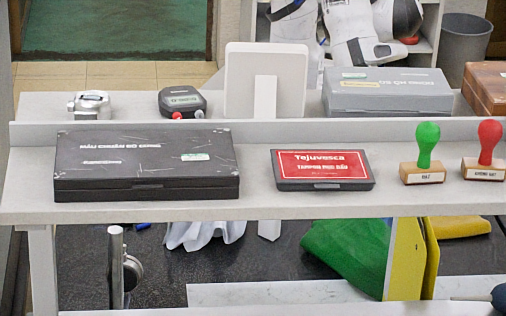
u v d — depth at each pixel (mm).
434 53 4240
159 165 1157
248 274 1947
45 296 1332
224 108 1317
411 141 1297
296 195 1174
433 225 2080
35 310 1340
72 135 1206
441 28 4389
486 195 1194
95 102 1282
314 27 2526
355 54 1864
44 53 4699
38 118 1303
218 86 2592
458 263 2011
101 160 1160
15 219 1122
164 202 1148
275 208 1153
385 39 1979
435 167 1206
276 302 1871
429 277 1537
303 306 1459
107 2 5272
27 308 2019
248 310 1445
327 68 1363
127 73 4558
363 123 1277
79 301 1851
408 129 1288
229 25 4492
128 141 1201
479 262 2017
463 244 2068
